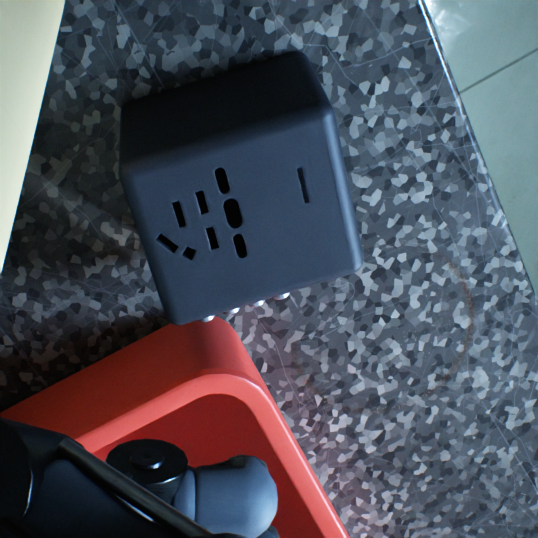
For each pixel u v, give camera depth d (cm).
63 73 30.7
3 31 19.2
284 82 29.1
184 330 33.6
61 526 9.5
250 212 28.0
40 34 21.5
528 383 38.8
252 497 13.4
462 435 39.6
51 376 35.8
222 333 33.5
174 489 13.2
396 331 36.9
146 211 27.6
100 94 31.1
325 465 39.4
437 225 35.0
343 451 39.2
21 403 35.2
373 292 35.9
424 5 31.2
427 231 35.0
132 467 13.3
